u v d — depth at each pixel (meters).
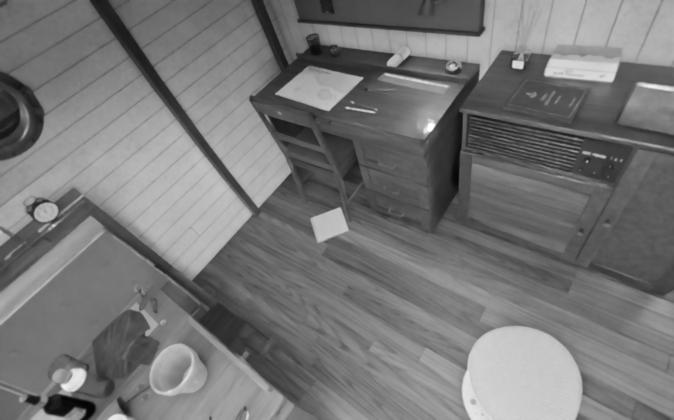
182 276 1.954
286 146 2.380
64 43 1.492
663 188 1.192
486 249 1.970
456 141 1.824
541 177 1.450
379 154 1.764
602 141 1.205
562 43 1.439
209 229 2.359
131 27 1.669
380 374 1.708
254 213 2.553
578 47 1.373
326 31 2.136
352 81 1.886
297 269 2.198
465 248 2.005
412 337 1.777
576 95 1.290
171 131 1.999
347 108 1.745
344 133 1.759
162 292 1.402
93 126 1.693
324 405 1.685
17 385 1.445
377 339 1.814
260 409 1.040
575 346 1.580
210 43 2.013
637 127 1.141
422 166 1.624
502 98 1.398
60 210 1.609
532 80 1.399
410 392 1.629
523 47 1.413
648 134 1.127
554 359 1.210
